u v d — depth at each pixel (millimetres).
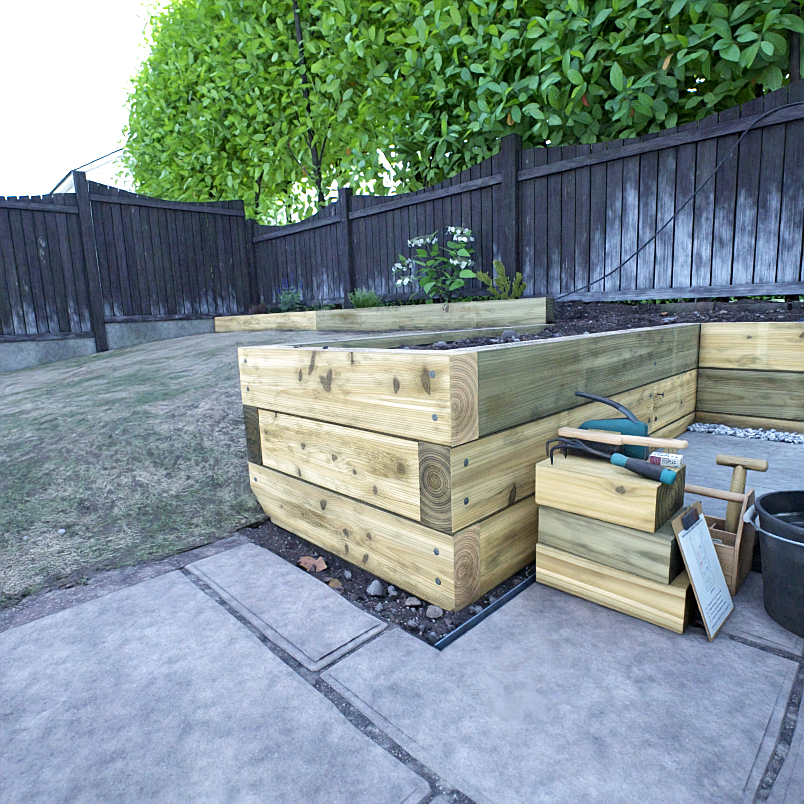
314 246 5603
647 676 895
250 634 1073
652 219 3098
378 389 1224
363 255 5045
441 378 1073
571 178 3425
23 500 1667
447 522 1122
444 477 1109
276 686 915
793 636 980
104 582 1309
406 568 1249
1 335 4828
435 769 733
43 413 2458
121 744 793
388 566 1299
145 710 863
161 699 888
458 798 689
